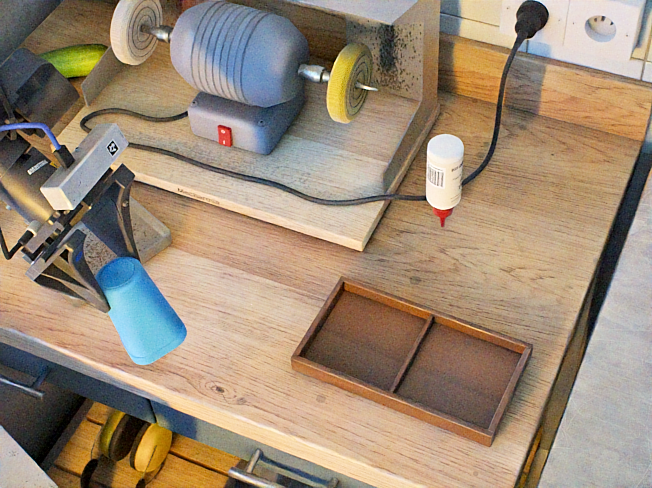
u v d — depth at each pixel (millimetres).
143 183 1394
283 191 1343
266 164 1376
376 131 1407
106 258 1306
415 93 1435
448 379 1166
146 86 1488
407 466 1106
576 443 1115
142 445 1885
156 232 1330
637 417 1132
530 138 1416
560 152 1397
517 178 1369
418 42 1368
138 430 1962
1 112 931
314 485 1271
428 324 1202
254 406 1162
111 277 1028
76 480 1931
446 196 1250
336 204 1318
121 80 1498
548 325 1215
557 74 1380
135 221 1344
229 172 1360
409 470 1103
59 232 972
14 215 1367
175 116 1434
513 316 1226
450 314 1232
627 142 1403
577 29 1288
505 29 1334
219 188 1351
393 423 1140
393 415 1147
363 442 1127
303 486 1899
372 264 1286
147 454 1883
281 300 1256
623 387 1157
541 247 1292
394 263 1286
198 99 1385
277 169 1369
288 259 1297
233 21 1298
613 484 1082
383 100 1446
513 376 1147
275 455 1256
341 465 1131
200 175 1368
